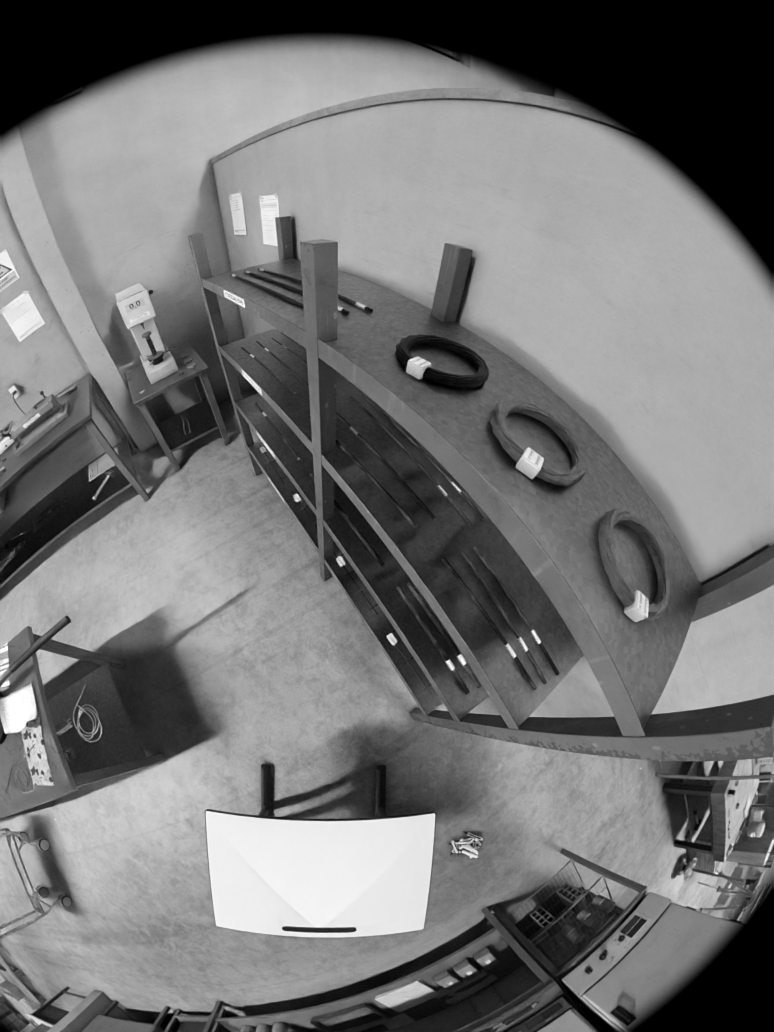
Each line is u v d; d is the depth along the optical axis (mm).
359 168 342
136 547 1930
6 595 1833
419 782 1389
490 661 639
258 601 1774
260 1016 535
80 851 1148
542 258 283
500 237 313
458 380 439
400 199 384
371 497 799
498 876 1100
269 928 566
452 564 726
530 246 280
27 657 767
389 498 788
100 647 1682
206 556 1886
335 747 1480
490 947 729
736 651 232
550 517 360
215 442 2247
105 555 1919
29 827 1146
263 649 1675
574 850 1071
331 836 704
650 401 294
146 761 1267
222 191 766
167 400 2118
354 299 625
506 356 524
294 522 1953
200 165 553
